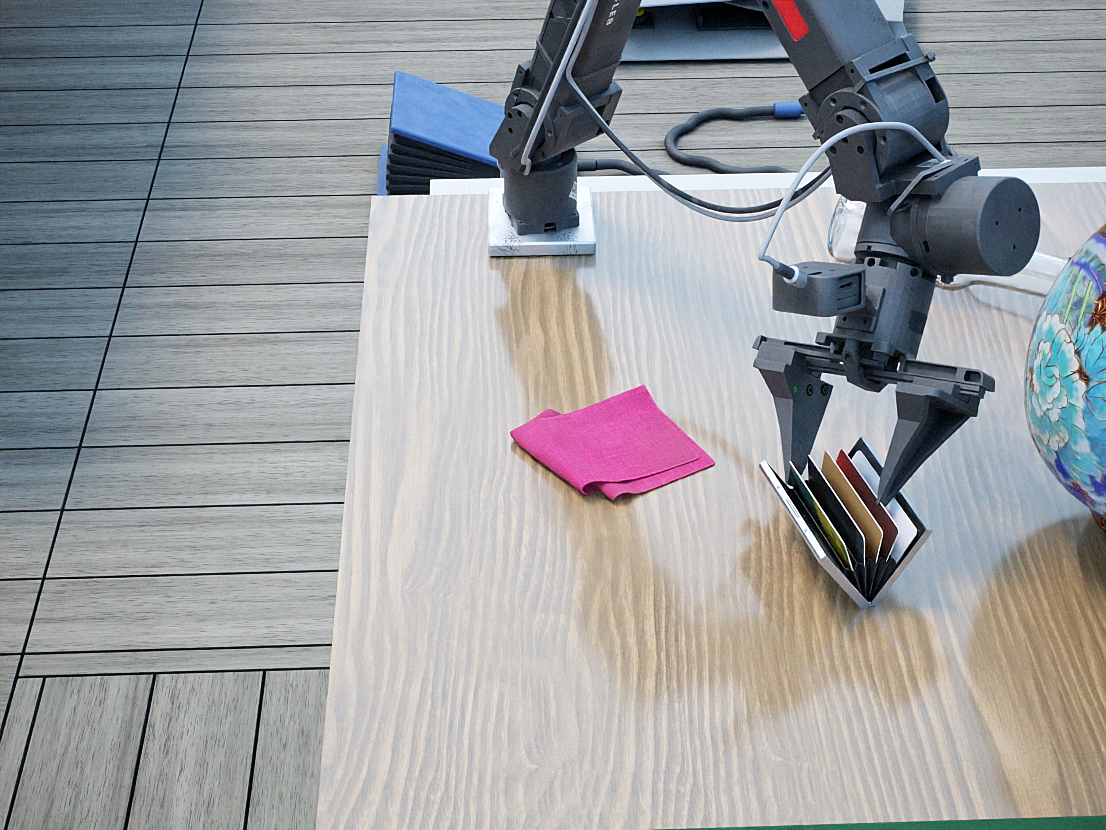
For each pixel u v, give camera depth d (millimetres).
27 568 2466
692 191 1515
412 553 1156
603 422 1258
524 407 1278
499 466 1226
